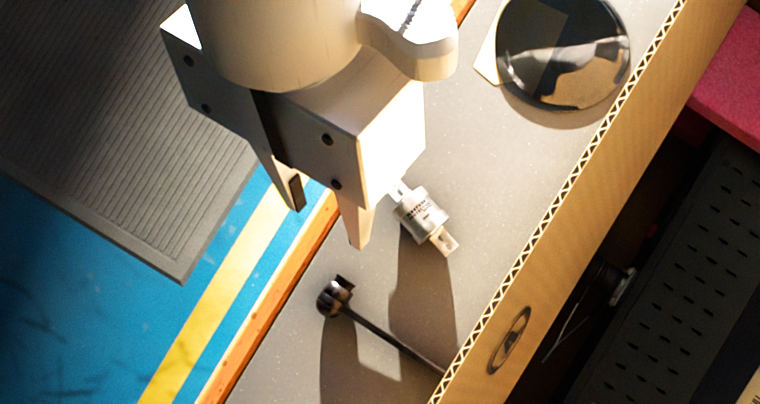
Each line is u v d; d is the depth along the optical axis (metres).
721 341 0.568
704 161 0.570
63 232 1.393
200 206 1.415
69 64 1.388
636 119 0.402
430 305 0.616
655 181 0.629
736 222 0.588
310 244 0.607
